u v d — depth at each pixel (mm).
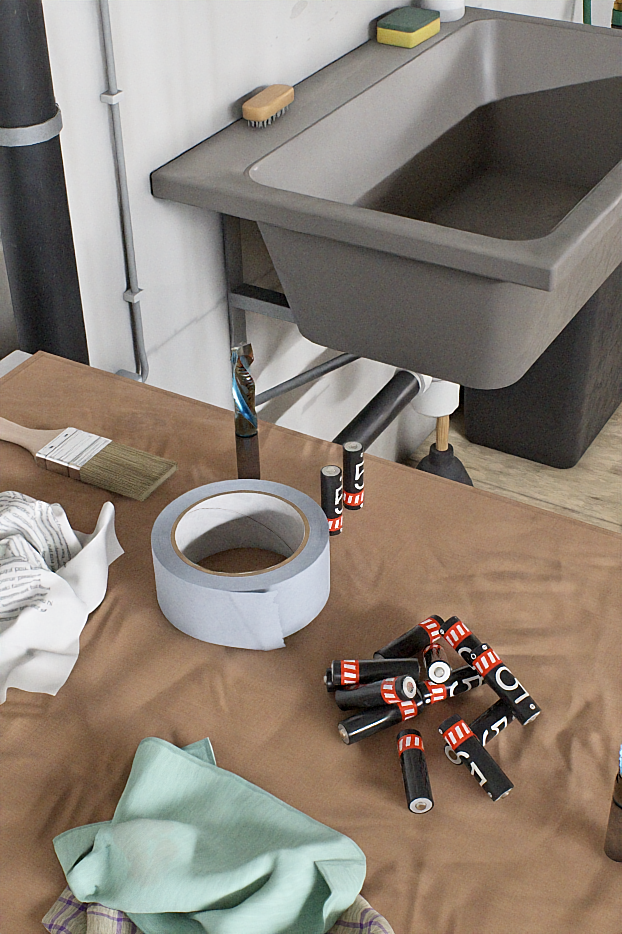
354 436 1925
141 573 883
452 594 859
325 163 1855
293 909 652
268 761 749
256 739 763
